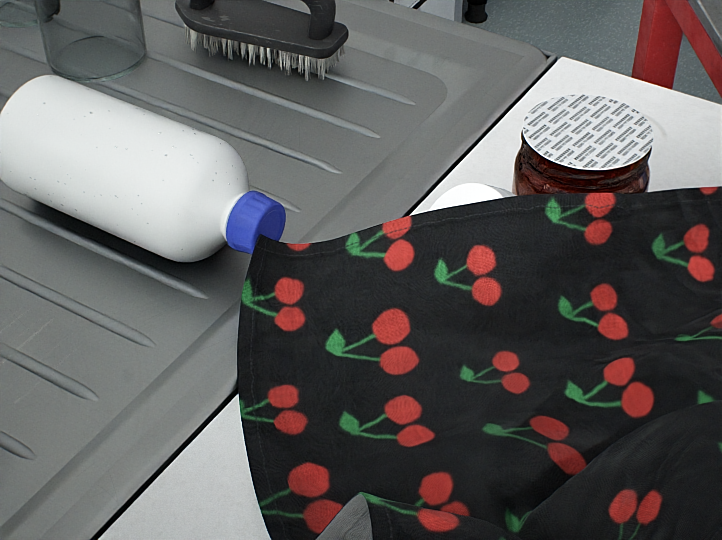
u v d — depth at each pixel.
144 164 0.652
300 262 0.664
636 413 0.593
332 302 0.650
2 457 0.589
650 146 0.610
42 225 0.720
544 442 0.571
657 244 0.638
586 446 0.580
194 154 0.651
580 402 0.604
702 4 1.224
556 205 0.609
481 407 0.601
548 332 0.633
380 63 0.854
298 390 0.613
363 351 0.633
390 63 0.854
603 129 0.622
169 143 0.656
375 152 0.774
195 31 0.888
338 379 0.618
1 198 0.738
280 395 0.610
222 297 0.673
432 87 0.830
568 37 2.606
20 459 0.588
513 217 0.613
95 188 0.665
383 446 0.583
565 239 0.612
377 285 0.645
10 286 0.682
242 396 0.608
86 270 0.691
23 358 0.635
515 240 0.610
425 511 0.478
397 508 0.477
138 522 0.554
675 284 0.643
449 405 0.604
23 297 0.675
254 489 0.566
